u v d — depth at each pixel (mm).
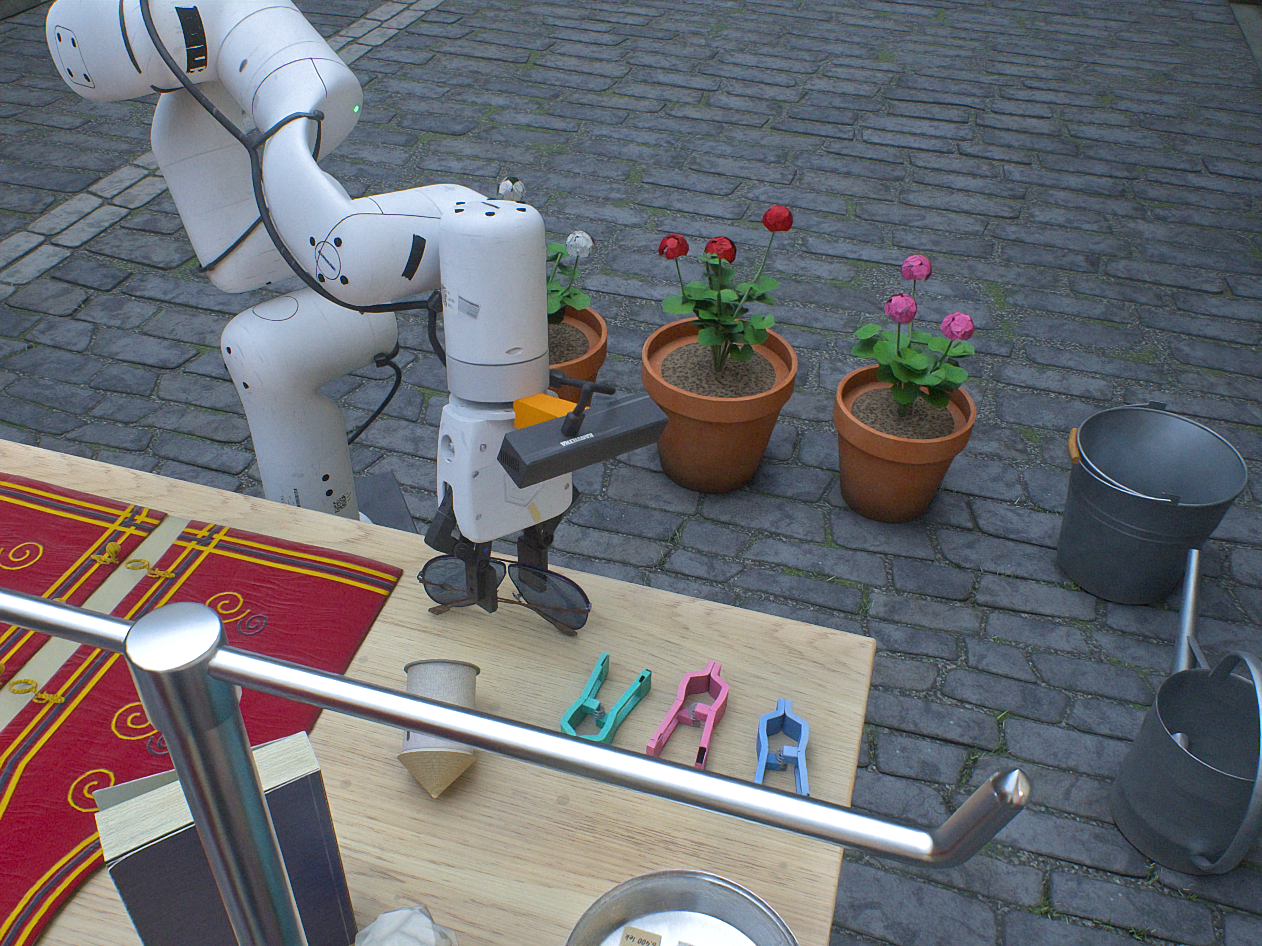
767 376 2154
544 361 809
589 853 760
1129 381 2606
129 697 847
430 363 2569
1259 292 2960
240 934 276
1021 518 2199
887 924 1520
